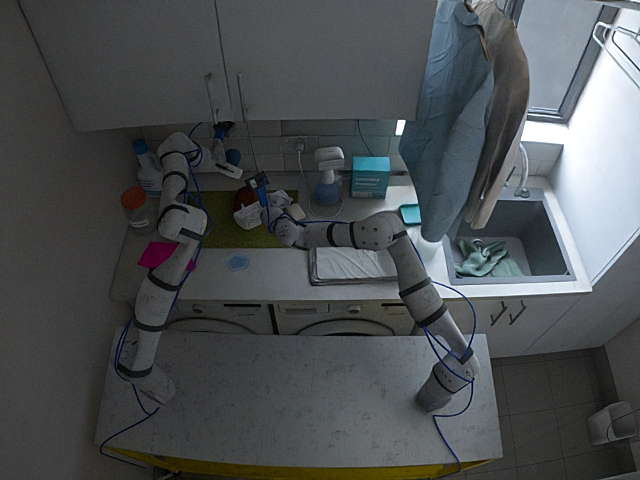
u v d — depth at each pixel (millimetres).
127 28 958
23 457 876
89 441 1245
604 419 1864
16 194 941
